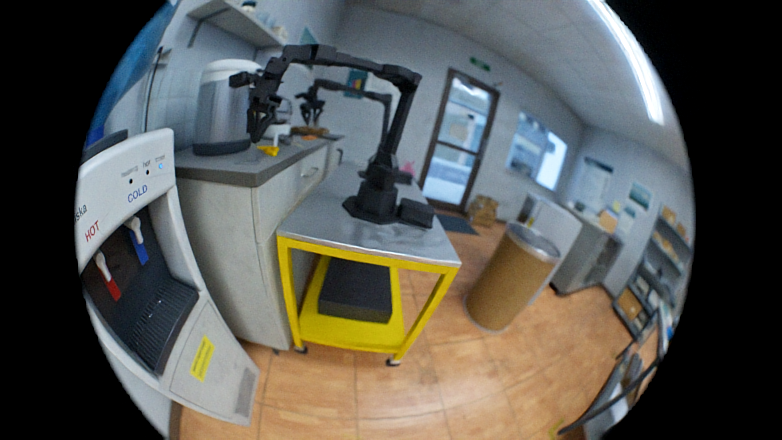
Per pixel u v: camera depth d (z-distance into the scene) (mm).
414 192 946
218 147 357
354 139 2345
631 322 746
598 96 1099
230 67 265
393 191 600
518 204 3033
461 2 984
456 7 1109
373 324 769
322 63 321
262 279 442
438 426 491
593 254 1201
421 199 871
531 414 446
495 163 2644
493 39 1501
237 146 406
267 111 303
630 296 939
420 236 554
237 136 394
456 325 1083
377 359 804
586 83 1089
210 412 149
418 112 2244
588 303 1381
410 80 433
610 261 1489
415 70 1964
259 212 359
